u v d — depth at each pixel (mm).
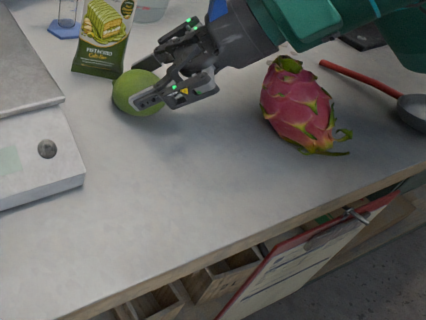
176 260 391
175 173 471
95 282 371
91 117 537
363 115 563
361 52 685
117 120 535
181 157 490
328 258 656
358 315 1163
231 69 632
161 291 922
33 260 385
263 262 508
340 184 469
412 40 438
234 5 428
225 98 578
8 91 463
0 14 593
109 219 422
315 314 1160
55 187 427
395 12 434
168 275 393
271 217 432
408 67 466
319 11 352
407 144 523
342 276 1249
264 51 422
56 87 472
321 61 644
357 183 471
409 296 1211
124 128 524
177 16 752
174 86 446
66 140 444
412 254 1315
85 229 412
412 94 562
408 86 618
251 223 425
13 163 420
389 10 366
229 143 511
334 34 387
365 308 1179
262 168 483
